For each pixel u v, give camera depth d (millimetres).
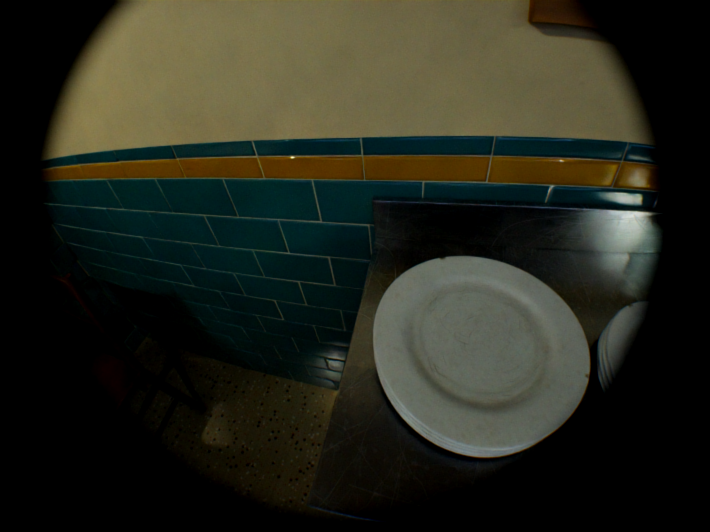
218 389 1158
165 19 389
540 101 345
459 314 338
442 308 349
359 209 525
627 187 374
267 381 1178
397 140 428
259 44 387
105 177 658
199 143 523
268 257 679
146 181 626
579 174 386
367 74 381
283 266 687
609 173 372
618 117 324
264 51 392
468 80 354
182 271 835
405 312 344
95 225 823
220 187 577
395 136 424
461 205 450
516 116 365
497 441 214
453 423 235
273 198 560
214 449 949
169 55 425
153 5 377
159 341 1373
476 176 432
